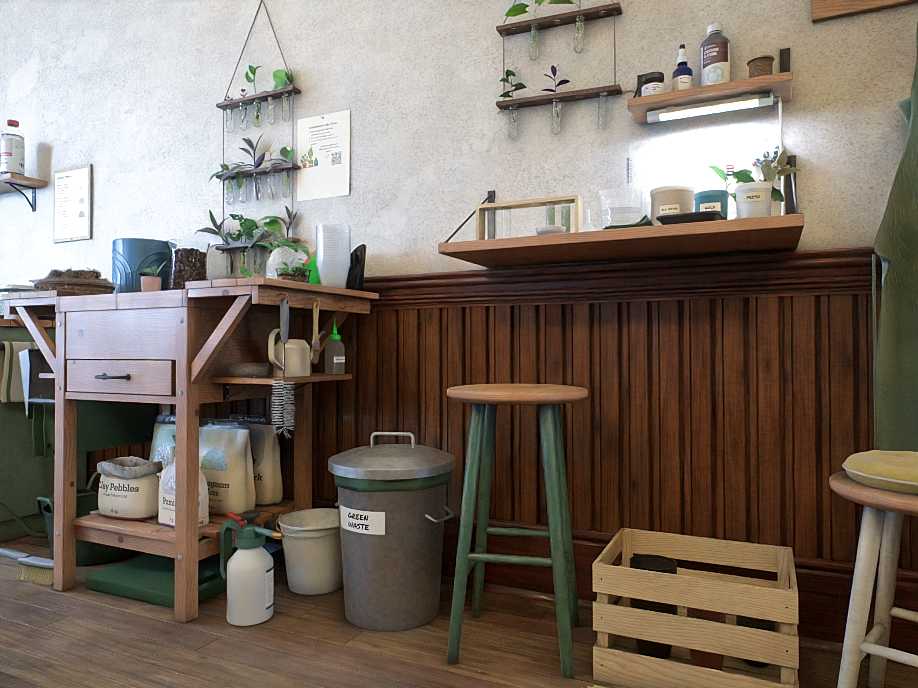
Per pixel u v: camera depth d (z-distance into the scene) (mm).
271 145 2177
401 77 2005
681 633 1257
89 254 2642
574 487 1735
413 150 1983
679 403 1625
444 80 1940
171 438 1996
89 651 1460
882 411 1380
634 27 1696
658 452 1642
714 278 1584
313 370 2120
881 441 1379
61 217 2708
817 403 1500
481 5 1890
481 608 1644
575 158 1761
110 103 2599
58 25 2752
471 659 1419
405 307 1966
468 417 1875
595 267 1699
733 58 1591
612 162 1717
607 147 1723
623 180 1703
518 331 1812
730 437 1568
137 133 2527
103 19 2625
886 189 1448
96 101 2636
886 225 1358
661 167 1661
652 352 1654
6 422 2301
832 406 1476
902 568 1416
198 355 1616
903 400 1380
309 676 1346
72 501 1849
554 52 1791
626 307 1683
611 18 1723
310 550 1777
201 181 2372
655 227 1357
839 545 1466
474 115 1895
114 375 1736
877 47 1460
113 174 2585
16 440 2332
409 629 1571
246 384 1808
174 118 2438
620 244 1452
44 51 2791
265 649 1468
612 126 1718
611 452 1693
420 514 1572
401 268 1995
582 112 1754
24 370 2019
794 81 1531
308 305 1690
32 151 2818
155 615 1657
